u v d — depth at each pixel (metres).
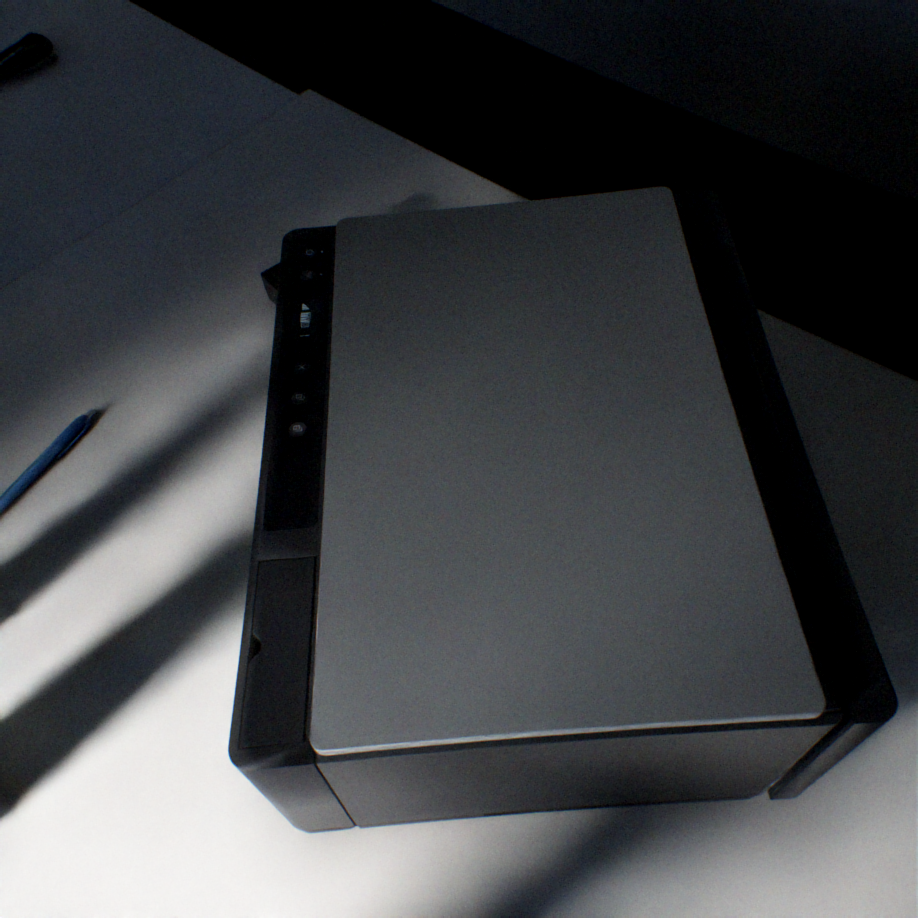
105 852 0.586
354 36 1.054
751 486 0.529
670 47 2.070
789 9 1.828
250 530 0.721
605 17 2.143
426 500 0.538
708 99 2.086
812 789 0.579
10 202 1.031
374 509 0.537
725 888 0.549
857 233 0.791
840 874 0.551
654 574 0.499
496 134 1.008
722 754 0.489
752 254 0.831
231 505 0.737
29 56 1.188
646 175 2.117
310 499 0.556
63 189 1.040
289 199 0.967
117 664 0.661
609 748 0.470
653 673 0.465
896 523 0.686
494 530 0.522
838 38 1.798
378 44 1.039
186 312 0.875
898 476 0.711
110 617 0.684
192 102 1.128
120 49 1.206
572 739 0.457
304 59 2.502
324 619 0.496
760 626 0.477
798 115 1.957
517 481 0.542
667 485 0.533
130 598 0.693
